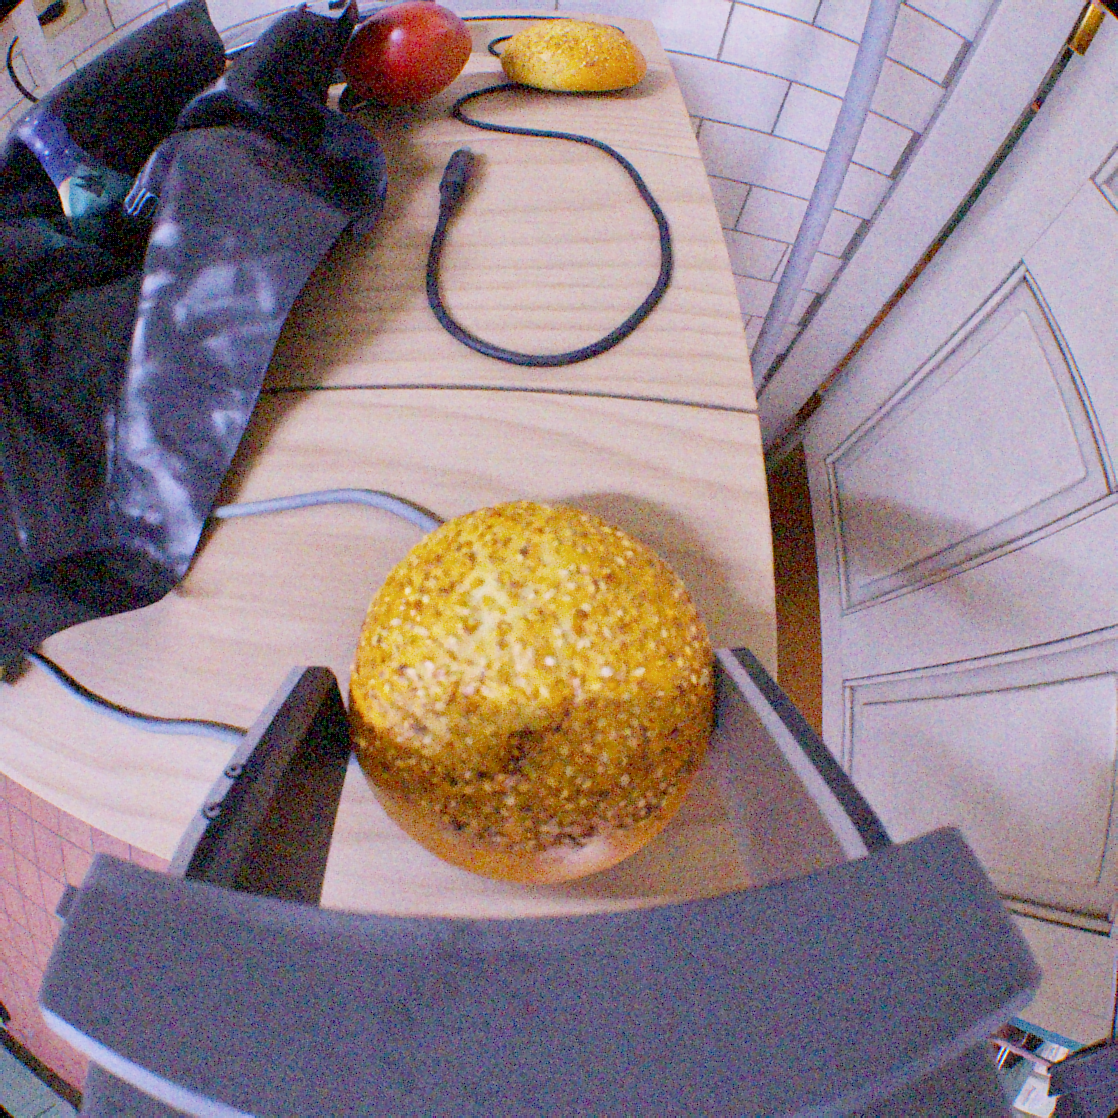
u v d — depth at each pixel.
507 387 0.138
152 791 0.102
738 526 0.130
